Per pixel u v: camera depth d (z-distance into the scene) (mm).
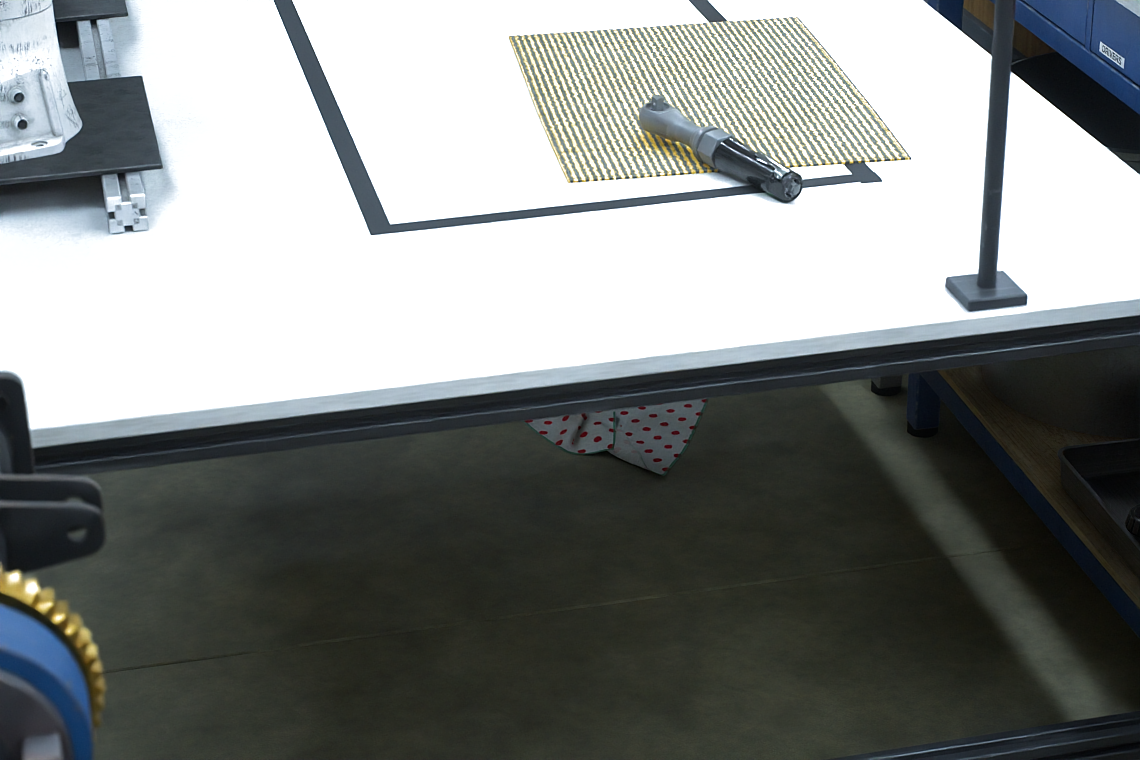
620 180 2554
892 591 3187
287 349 2189
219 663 3056
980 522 3349
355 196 2525
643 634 3101
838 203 2486
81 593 3216
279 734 2911
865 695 2967
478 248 2394
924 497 3416
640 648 3071
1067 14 2863
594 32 3003
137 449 2108
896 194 2505
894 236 2404
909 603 3159
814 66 2871
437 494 3447
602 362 2158
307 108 2774
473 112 2753
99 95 2687
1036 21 2955
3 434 1725
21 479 1650
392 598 3192
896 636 3087
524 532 3344
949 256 2357
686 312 2248
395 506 3417
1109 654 3041
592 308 2260
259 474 3510
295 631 3122
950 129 2677
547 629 3116
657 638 3092
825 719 2921
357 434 2143
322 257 2380
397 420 2152
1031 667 3017
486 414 2165
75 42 3009
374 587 3218
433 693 2986
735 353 2186
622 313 2248
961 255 2358
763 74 2847
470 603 3177
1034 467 3156
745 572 3237
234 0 3157
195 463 3544
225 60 2936
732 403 3692
